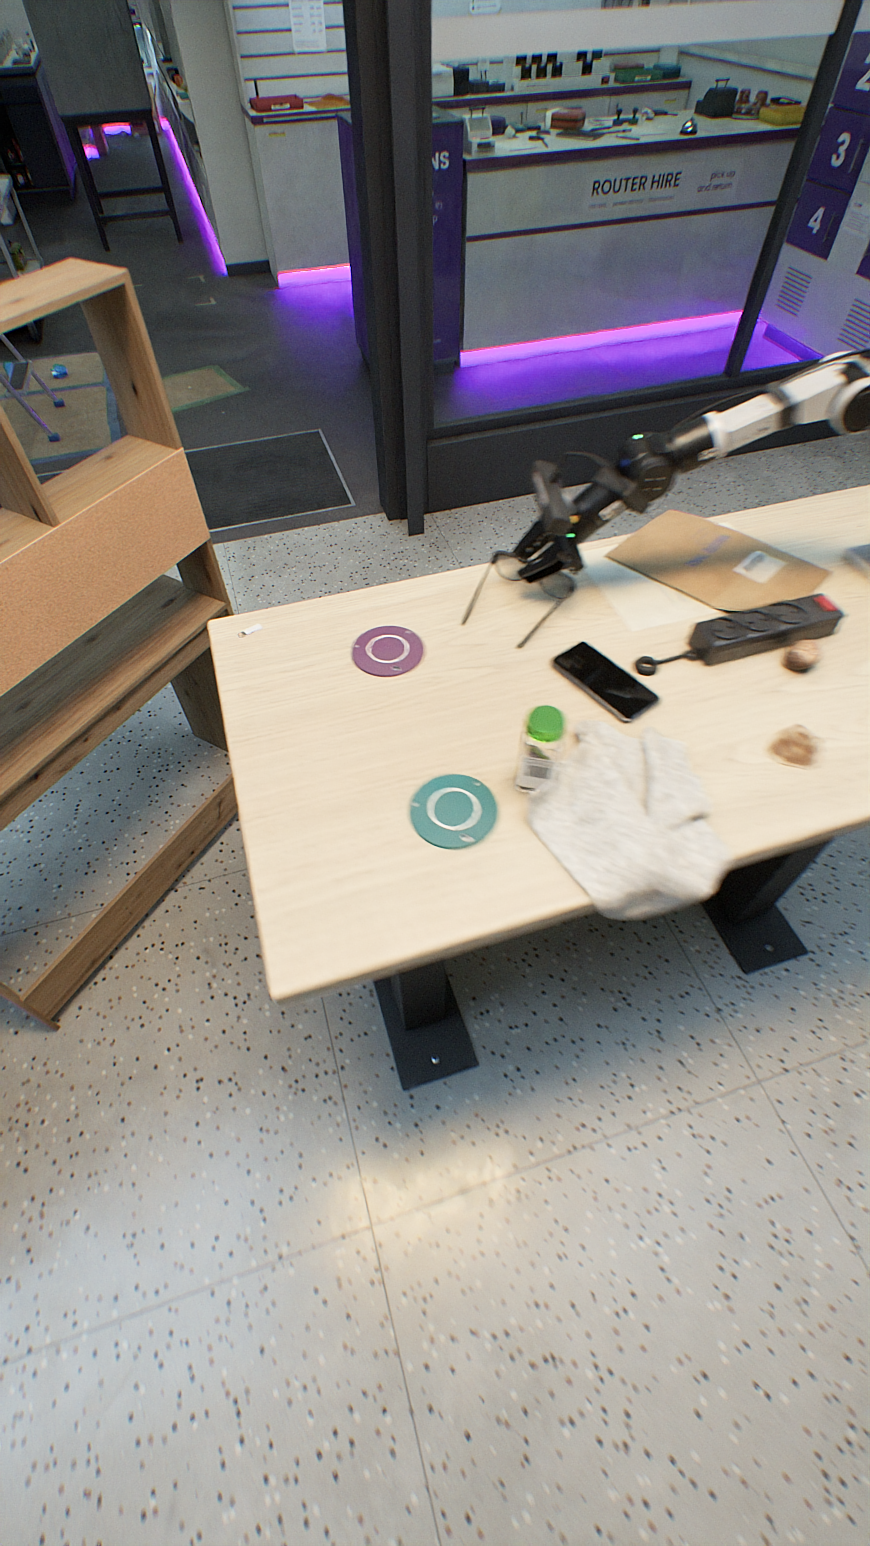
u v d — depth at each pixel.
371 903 0.728
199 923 1.744
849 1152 1.396
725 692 0.914
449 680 0.938
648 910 0.760
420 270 2.210
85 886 1.818
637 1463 1.123
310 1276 1.286
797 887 1.775
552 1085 1.487
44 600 1.113
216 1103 1.478
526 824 0.788
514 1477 1.115
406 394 2.367
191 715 2.047
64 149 6.371
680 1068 1.504
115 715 1.364
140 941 1.717
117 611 1.502
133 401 1.202
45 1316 1.257
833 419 0.824
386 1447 1.140
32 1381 1.201
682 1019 1.570
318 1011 1.598
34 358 4.055
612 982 1.627
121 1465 1.133
